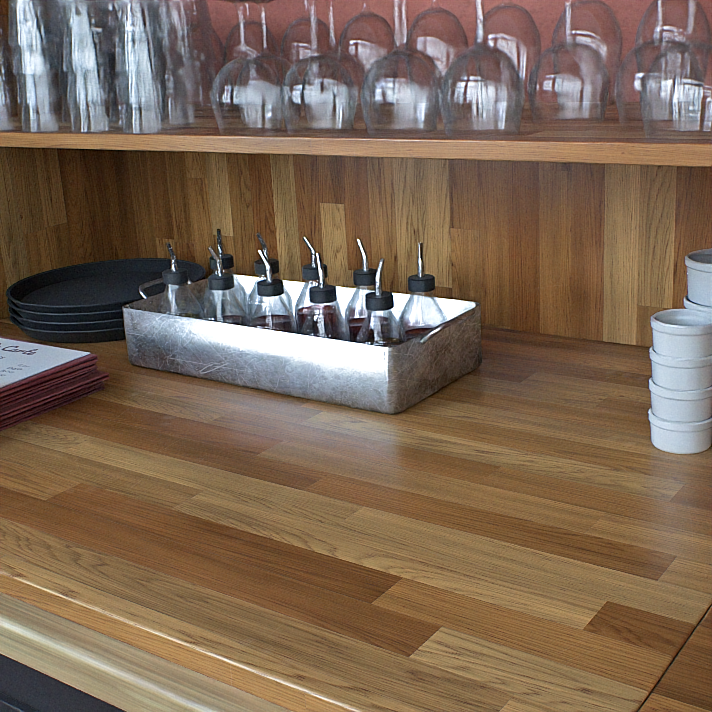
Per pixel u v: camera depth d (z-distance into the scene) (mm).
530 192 1293
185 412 1139
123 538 863
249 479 961
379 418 1089
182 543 849
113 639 761
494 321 1374
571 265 1288
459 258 1378
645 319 1252
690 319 969
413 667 669
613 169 1224
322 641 703
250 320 1429
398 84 1374
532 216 1300
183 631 725
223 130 1153
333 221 1480
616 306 1269
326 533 851
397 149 978
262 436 1060
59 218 1627
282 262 1555
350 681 659
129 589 784
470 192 1341
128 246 1739
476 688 644
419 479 940
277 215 1536
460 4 1292
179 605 758
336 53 1416
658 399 957
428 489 919
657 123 970
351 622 723
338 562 804
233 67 1524
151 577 799
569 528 835
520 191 1300
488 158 926
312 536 848
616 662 661
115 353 1365
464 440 1019
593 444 992
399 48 1358
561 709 620
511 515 862
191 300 1391
